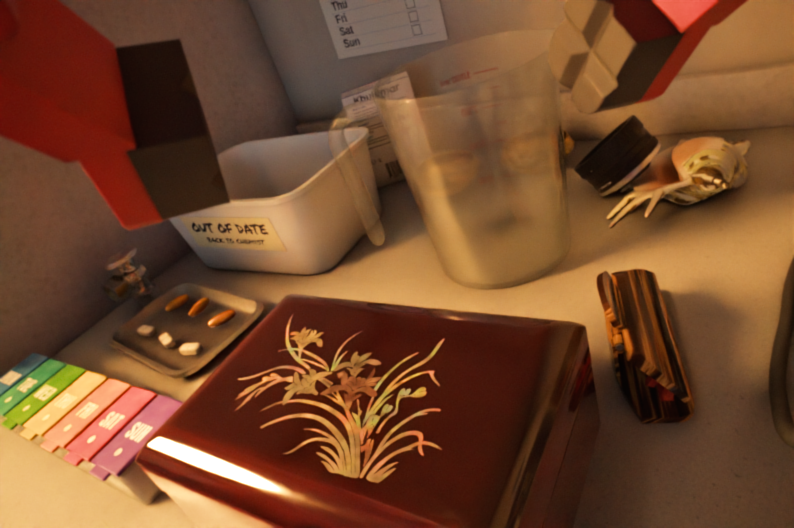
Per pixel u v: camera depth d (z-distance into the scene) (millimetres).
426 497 174
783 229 339
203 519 257
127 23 542
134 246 515
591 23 88
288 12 637
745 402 249
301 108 722
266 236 460
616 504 229
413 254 454
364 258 474
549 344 217
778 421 212
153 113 64
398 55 596
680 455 238
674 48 84
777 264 316
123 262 498
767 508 210
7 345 474
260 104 685
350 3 586
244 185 608
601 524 224
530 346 217
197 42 607
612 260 366
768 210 359
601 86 90
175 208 73
